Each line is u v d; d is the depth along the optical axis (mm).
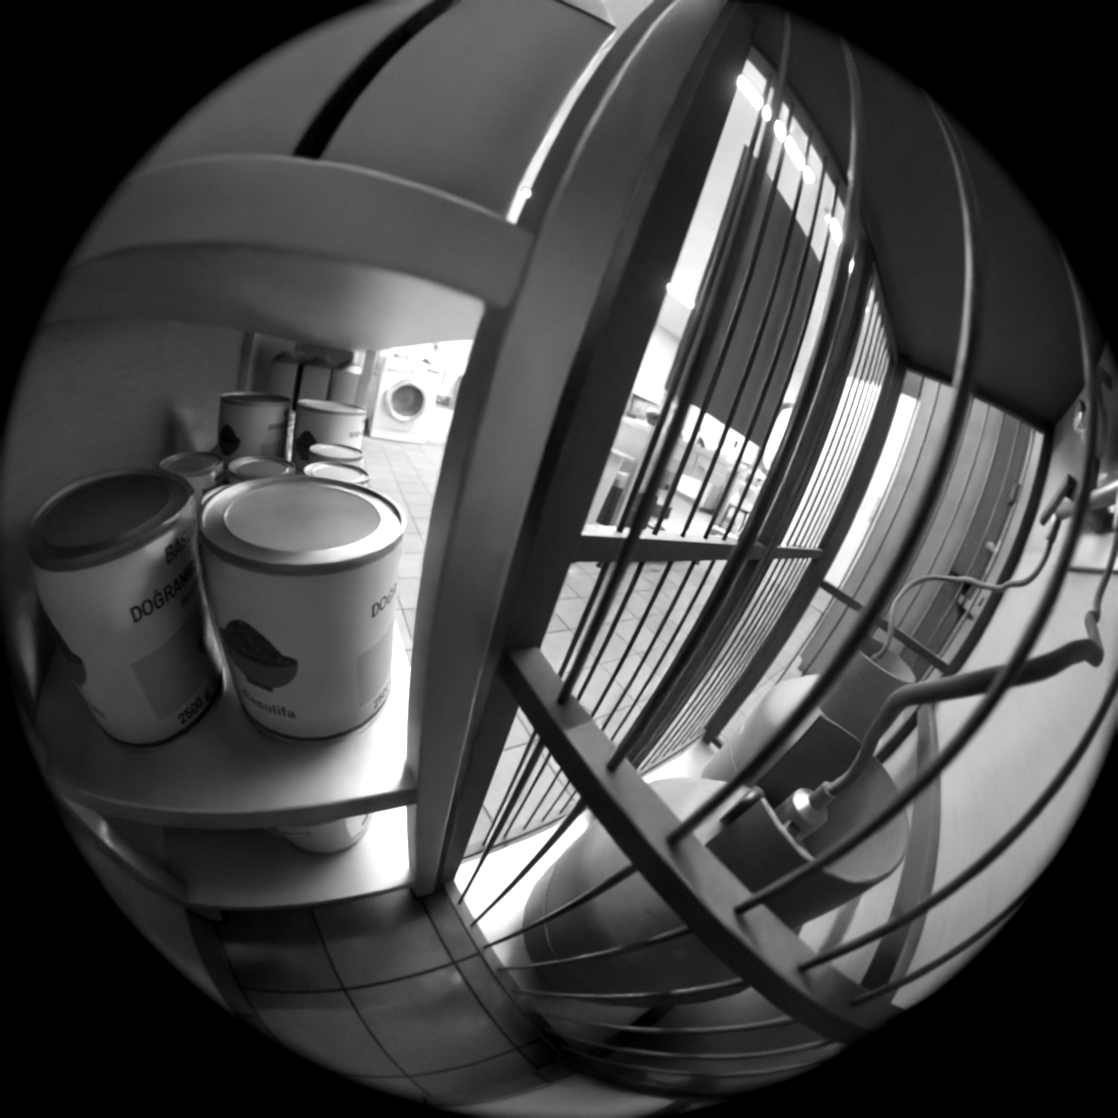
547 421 144
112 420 190
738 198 171
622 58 59
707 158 109
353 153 76
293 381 903
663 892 103
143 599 114
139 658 111
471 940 333
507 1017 225
